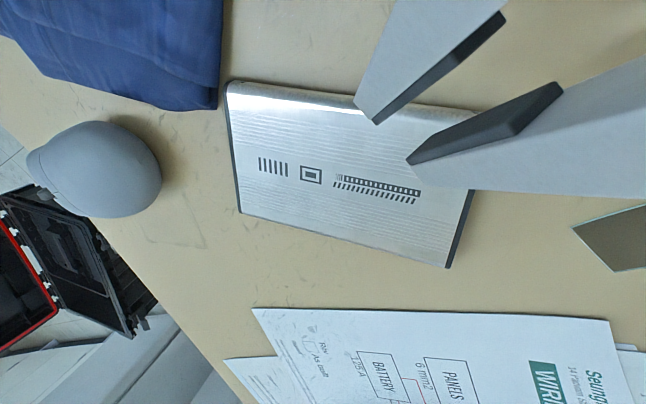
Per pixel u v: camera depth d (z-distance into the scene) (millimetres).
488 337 195
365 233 176
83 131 197
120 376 1522
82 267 1391
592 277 157
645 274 150
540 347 185
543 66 125
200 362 1796
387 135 146
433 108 138
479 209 161
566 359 183
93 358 1849
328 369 274
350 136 152
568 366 184
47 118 250
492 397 218
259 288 258
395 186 156
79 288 1640
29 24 198
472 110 140
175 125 207
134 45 176
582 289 162
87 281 1447
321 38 149
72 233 1310
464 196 146
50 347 2913
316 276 227
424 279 194
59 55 202
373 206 166
